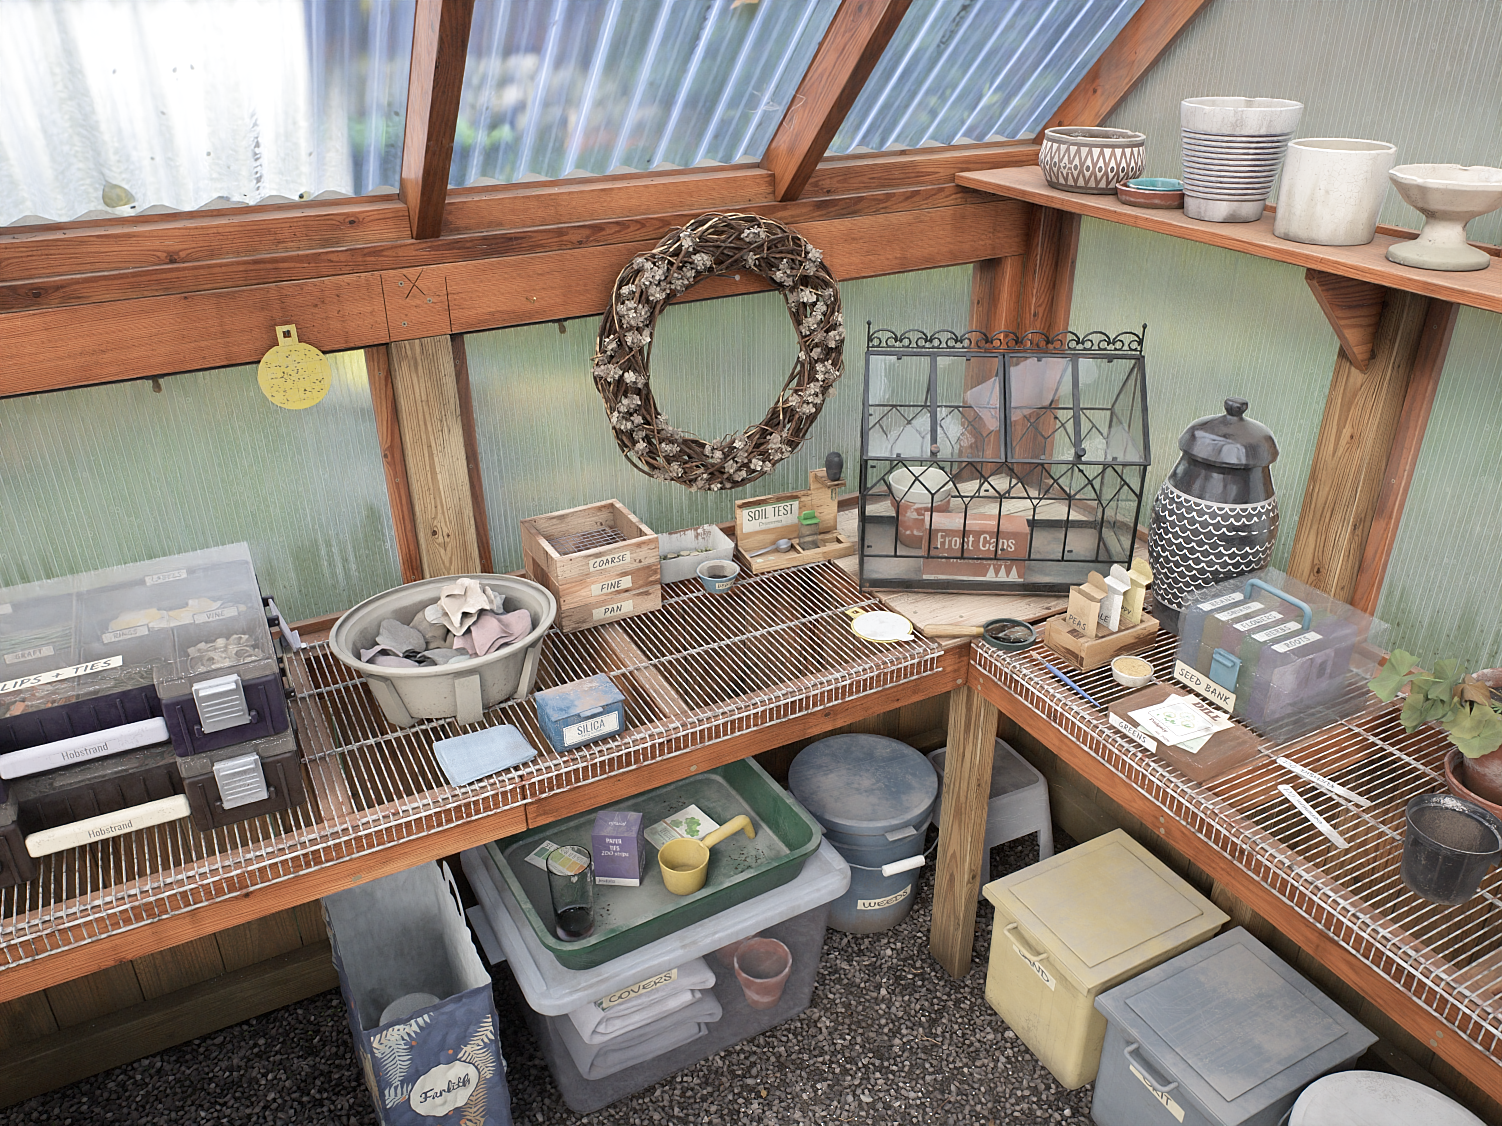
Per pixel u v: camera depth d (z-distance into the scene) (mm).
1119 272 2120
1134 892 2059
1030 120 2158
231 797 1419
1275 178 1643
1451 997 1207
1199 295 1970
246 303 1611
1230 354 1941
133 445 1680
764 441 2053
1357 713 1670
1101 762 1624
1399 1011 1280
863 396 2054
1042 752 2693
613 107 1708
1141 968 1936
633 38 1587
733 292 1966
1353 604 1816
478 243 1729
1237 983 1874
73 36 1272
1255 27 1763
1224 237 1596
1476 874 1285
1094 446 2088
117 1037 2040
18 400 1588
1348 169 1469
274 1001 2167
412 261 1694
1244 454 1681
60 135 1407
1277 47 1738
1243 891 1451
